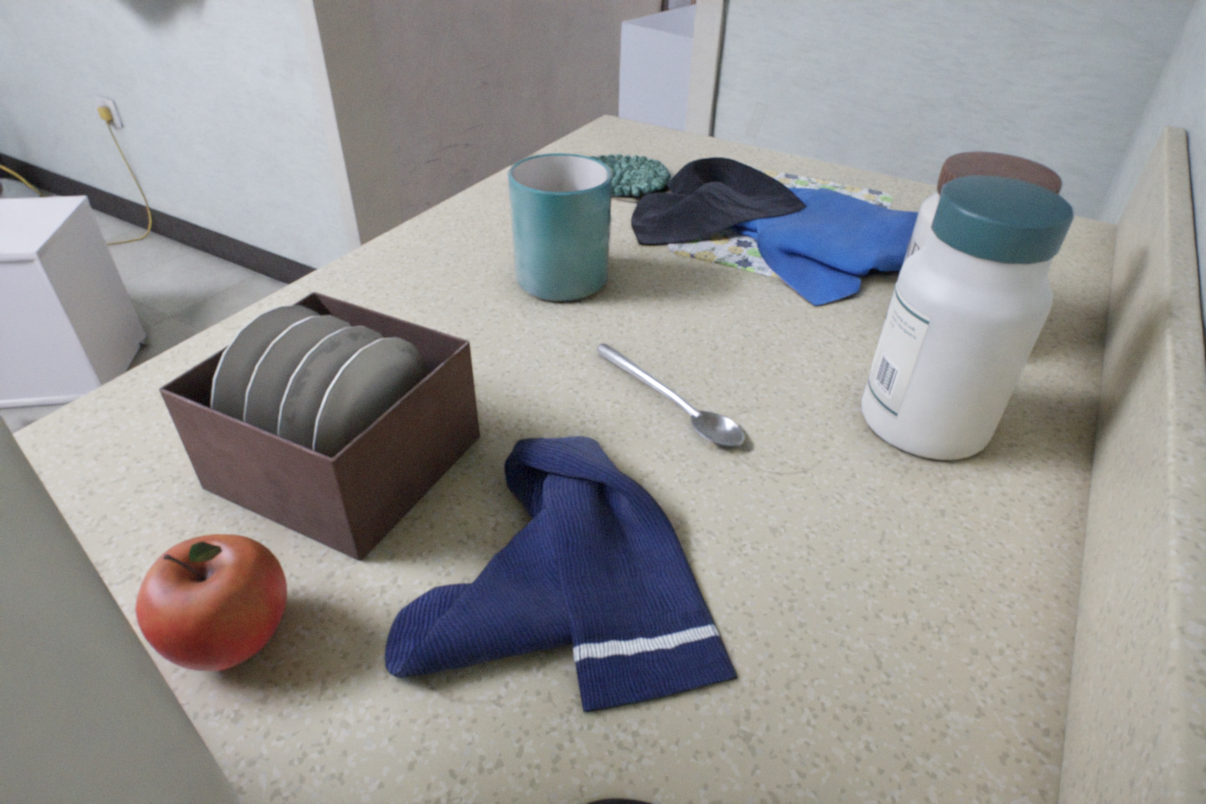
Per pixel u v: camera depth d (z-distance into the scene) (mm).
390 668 351
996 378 435
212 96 2095
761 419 508
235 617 325
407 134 2153
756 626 380
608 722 338
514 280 645
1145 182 685
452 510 436
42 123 2650
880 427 487
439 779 317
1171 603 277
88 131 2524
